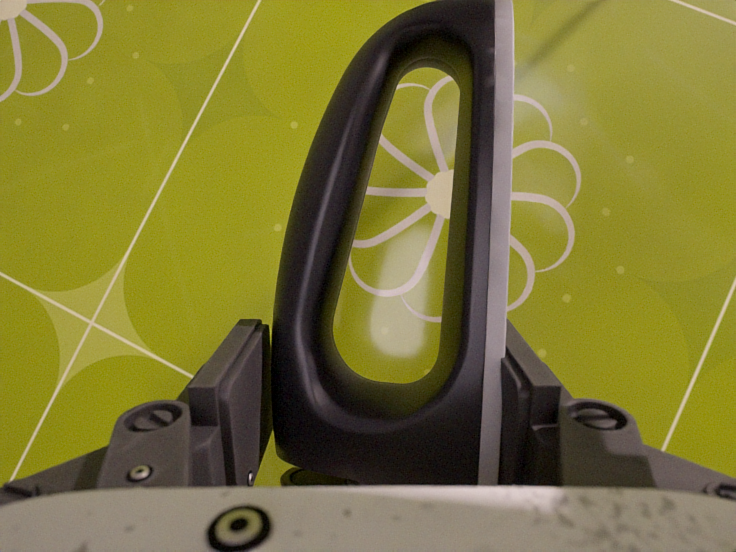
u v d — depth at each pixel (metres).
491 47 0.112
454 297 0.111
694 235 0.182
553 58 0.194
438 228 0.191
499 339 0.103
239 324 0.120
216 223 0.199
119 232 0.202
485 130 0.108
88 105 0.210
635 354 0.180
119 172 0.205
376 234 0.193
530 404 0.089
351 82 0.119
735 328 0.178
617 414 0.084
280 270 0.122
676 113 0.188
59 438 0.195
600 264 0.184
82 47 0.213
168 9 0.211
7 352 0.201
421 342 0.187
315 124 0.200
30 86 0.213
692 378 0.177
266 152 0.200
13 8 0.218
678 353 0.178
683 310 0.180
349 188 0.118
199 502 0.053
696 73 0.189
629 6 0.194
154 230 0.201
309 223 0.116
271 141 0.201
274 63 0.204
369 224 0.193
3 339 0.201
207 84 0.206
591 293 0.183
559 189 0.189
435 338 0.186
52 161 0.208
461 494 0.054
